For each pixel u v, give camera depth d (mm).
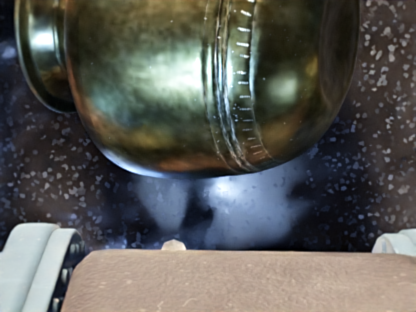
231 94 290
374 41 416
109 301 64
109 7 290
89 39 295
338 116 419
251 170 328
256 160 317
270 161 322
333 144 420
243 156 313
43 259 127
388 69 417
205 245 424
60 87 359
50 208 420
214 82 289
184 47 286
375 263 70
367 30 415
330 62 321
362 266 70
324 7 295
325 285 67
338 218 424
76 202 420
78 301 64
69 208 420
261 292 66
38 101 415
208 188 421
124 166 337
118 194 420
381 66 417
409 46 417
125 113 303
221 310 63
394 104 419
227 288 66
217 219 423
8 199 419
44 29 340
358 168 422
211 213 422
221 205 422
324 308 64
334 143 420
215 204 422
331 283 67
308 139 321
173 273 68
